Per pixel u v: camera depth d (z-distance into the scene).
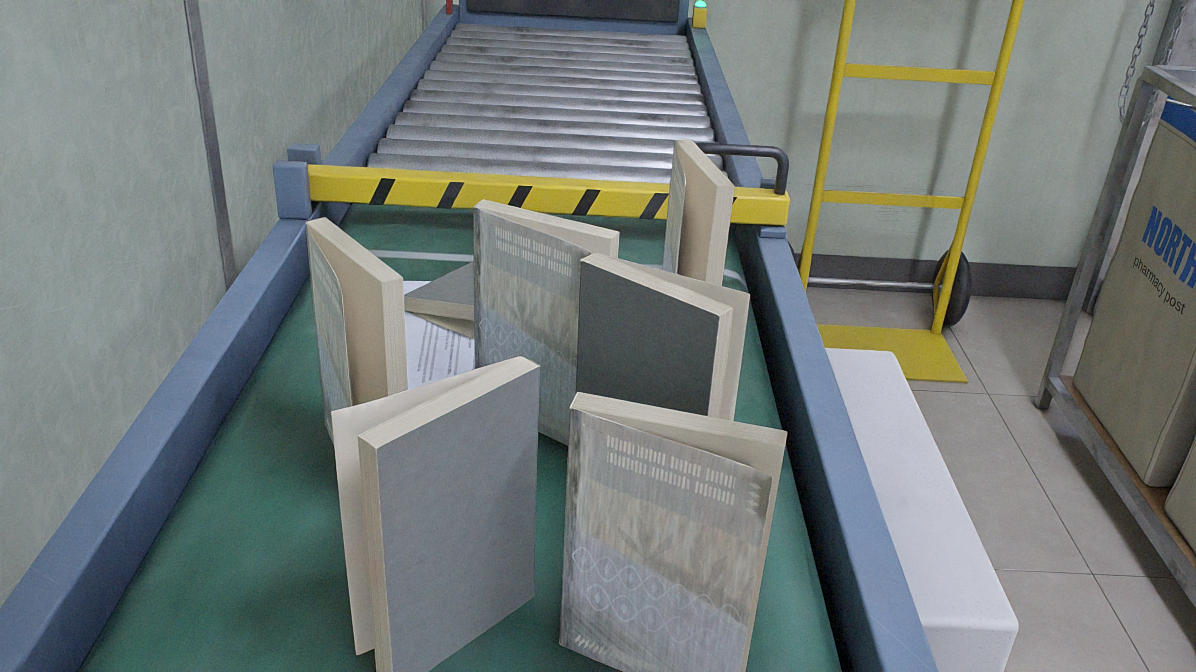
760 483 0.474
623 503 0.520
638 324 0.645
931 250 2.752
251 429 0.758
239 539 0.655
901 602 0.610
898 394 0.865
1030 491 2.060
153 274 1.005
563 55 1.827
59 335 0.831
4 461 0.761
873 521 0.674
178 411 0.743
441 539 0.535
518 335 0.744
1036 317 2.722
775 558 0.665
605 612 0.561
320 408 0.786
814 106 2.559
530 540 0.598
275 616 0.600
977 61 2.498
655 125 1.499
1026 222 2.708
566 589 0.568
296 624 0.595
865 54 2.493
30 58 0.768
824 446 0.746
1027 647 1.691
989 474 2.103
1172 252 1.895
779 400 0.900
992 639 0.644
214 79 1.138
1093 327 2.176
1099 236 2.116
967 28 2.458
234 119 1.207
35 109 0.778
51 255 0.812
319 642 0.584
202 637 0.583
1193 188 1.842
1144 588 1.829
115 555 0.643
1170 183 1.913
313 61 1.529
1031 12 2.438
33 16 0.769
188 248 1.089
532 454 0.568
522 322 0.736
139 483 0.673
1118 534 1.957
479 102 1.550
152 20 0.973
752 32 2.470
